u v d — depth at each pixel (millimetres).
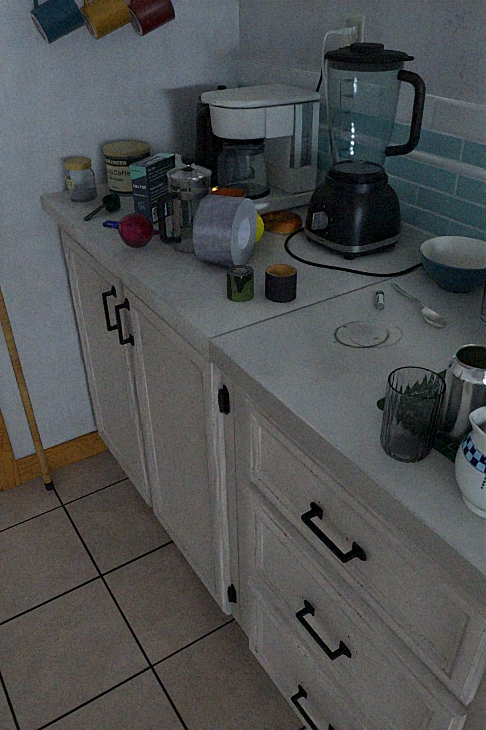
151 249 1293
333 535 900
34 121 1527
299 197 1476
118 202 1482
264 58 1654
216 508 1269
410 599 780
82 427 2046
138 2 1475
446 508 672
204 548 1452
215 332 999
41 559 1741
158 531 1825
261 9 1599
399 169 1359
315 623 1051
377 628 870
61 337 1849
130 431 1691
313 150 1433
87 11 1416
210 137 1584
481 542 631
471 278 1049
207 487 1300
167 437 1426
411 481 708
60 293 1782
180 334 1148
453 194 1257
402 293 1093
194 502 1407
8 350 1704
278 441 941
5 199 1575
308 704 1199
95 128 1618
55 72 1500
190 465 1349
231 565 1363
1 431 1863
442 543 640
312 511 892
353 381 878
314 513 890
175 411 1321
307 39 1489
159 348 1283
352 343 965
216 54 1706
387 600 823
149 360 1363
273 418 940
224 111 1328
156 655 1493
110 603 1618
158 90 1663
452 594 691
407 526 683
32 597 1635
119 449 1867
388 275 1161
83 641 1526
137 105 1651
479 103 1150
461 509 670
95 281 1528
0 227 1601
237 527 1260
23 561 1735
